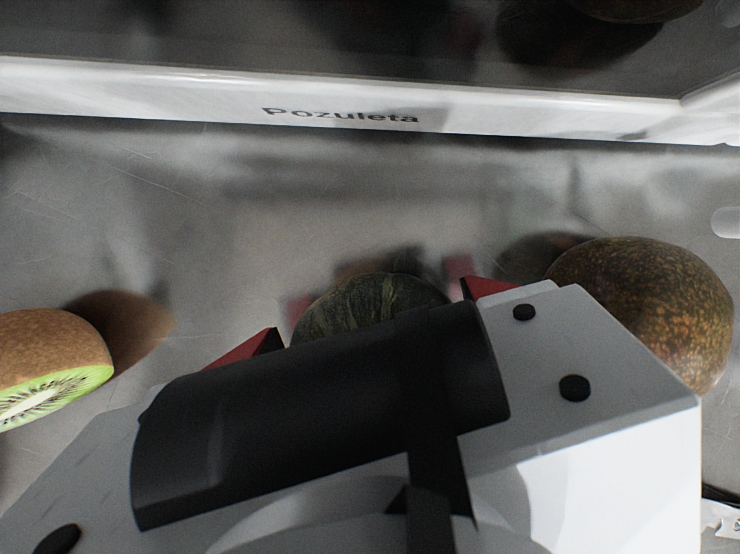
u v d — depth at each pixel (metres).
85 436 0.094
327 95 0.124
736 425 0.221
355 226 0.190
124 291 0.176
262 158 0.184
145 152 0.176
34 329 0.144
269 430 0.071
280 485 0.069
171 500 0.067
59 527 0.069
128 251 0.176
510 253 0.201
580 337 0.092
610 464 0.071
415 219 0.194
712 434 0.219
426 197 0.195
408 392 0.068
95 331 0.162
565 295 0.110
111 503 0.074
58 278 0.172
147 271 0.177
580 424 0.070
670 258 0.145
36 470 0.172
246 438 0.070
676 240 0.214
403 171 0.193
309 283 0.187
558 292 0.112
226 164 0.181
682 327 0.131
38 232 0.171
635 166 0.210
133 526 0.069
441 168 0.196
